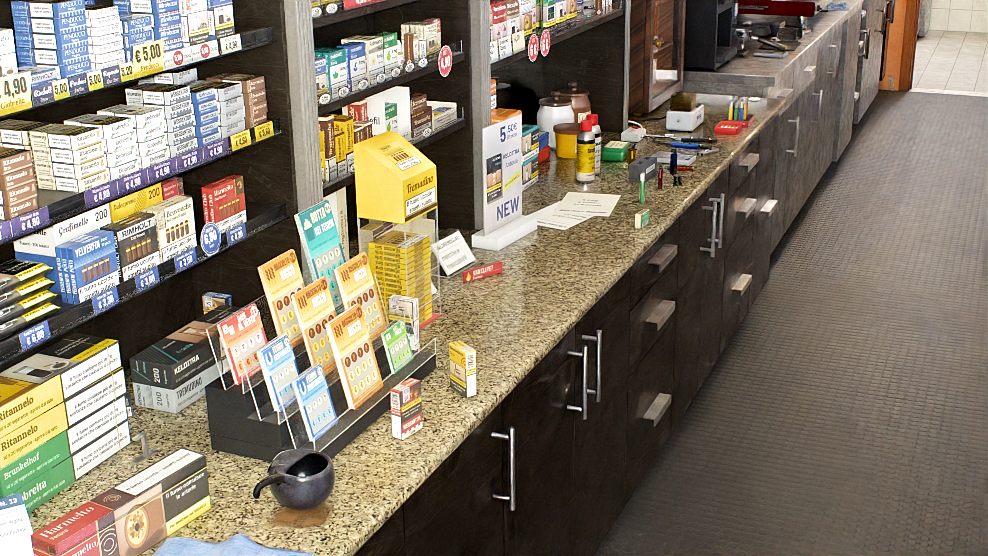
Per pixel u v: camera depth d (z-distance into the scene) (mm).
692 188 3401
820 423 3832
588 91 3961
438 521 2048
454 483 2092
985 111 8094
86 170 1785
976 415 3865
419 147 2757
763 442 3719
